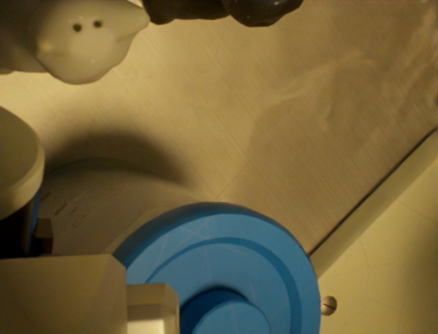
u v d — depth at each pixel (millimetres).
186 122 498
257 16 394
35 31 351
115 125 480
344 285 530
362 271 534
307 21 523
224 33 501
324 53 530
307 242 542
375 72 548
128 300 127
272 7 393
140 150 488
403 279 548
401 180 548
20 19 396
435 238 555
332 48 532
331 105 537
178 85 493
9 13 401
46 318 94
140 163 489
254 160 519
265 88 516
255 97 514
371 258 536
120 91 479
